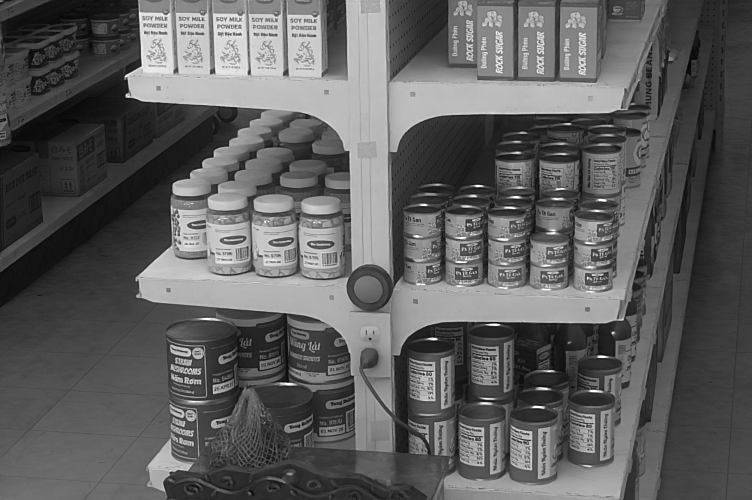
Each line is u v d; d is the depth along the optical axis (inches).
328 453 126.81
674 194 204.24
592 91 119.86
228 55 124.90
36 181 248.15
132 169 282.94
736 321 228.84
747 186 291.46
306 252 128.07
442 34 139.23
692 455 188.76
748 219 273.15
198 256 133.52
